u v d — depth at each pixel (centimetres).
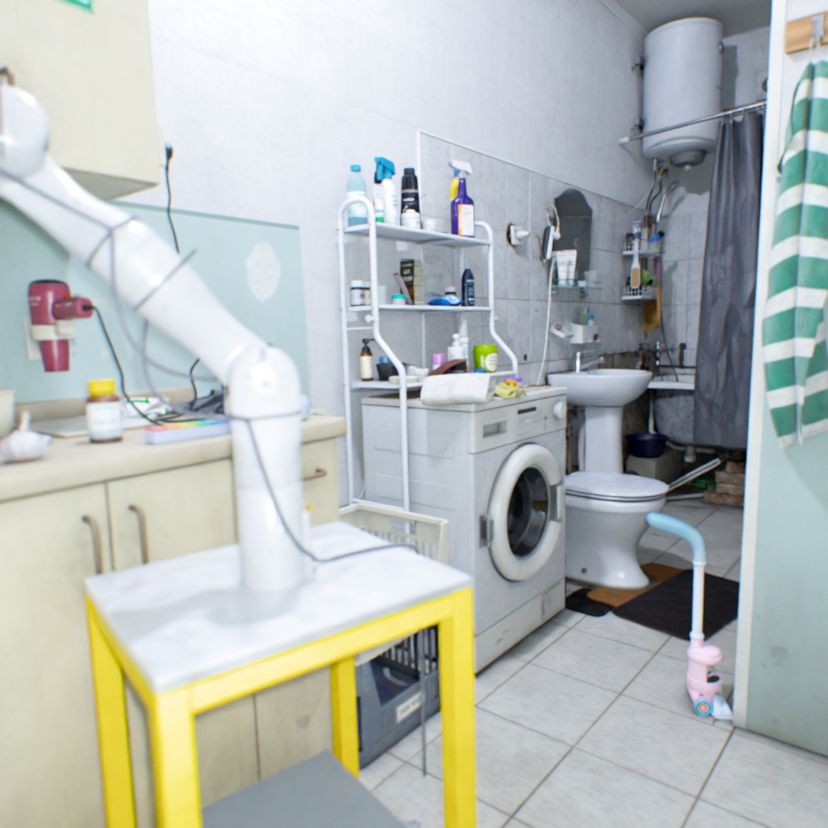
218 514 118.5
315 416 143.8
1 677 92.2
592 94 355.6
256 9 186.1
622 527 256.5
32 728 95.8
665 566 285.9
